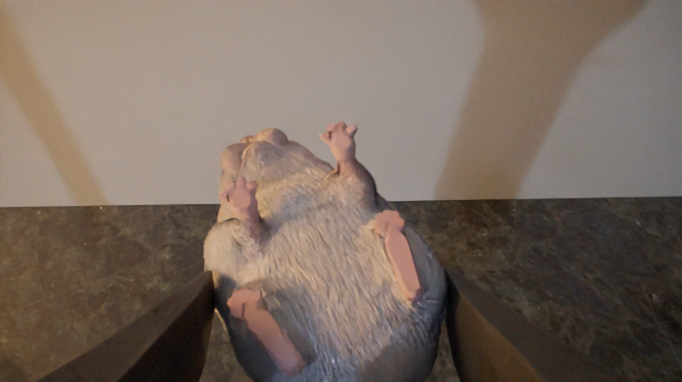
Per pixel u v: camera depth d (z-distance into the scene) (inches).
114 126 19.07
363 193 5.04
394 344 4.20
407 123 19.19
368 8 15.69
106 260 20.48
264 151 5.43
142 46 16.55
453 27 16.22
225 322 4.78
